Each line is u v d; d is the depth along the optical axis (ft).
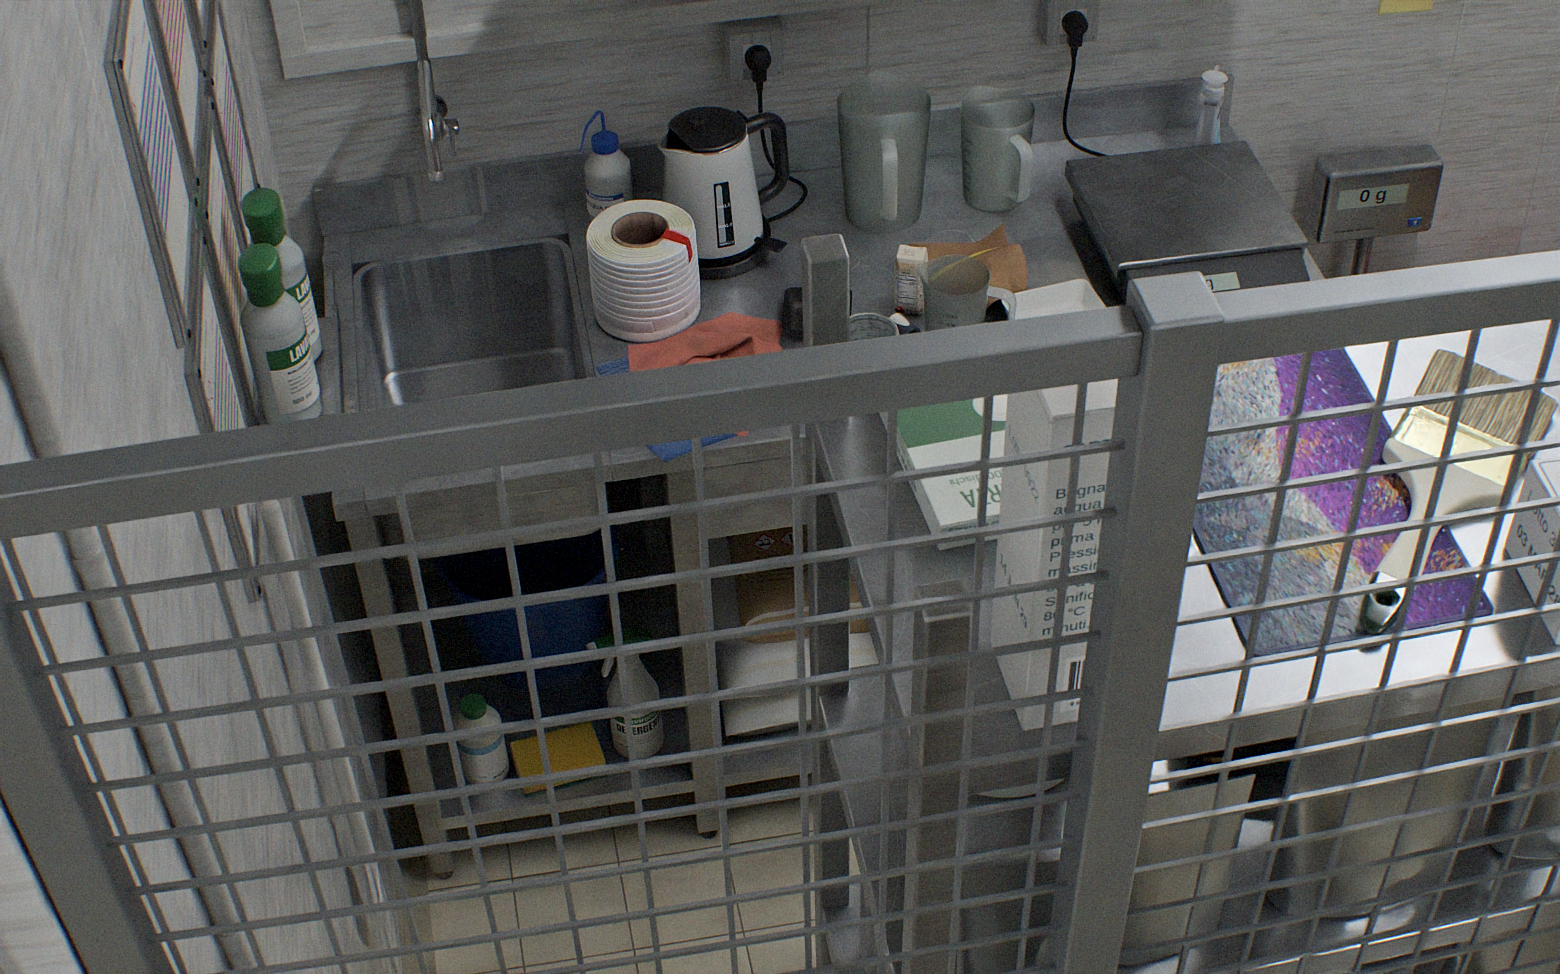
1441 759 4.991
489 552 11.728
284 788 3.819
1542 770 4.636
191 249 6.759
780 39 10.293
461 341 10.940
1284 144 11.575
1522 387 3.713
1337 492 4.942
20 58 4.623
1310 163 11.705
